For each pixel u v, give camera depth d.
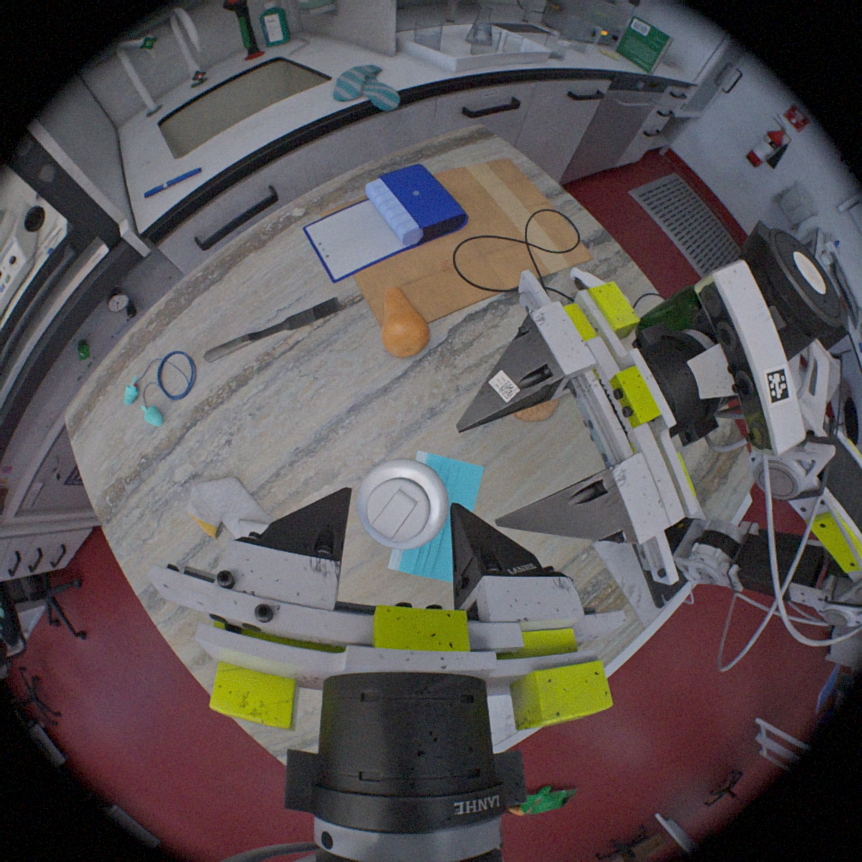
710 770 1.078
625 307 0.169
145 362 0.487
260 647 0.083
